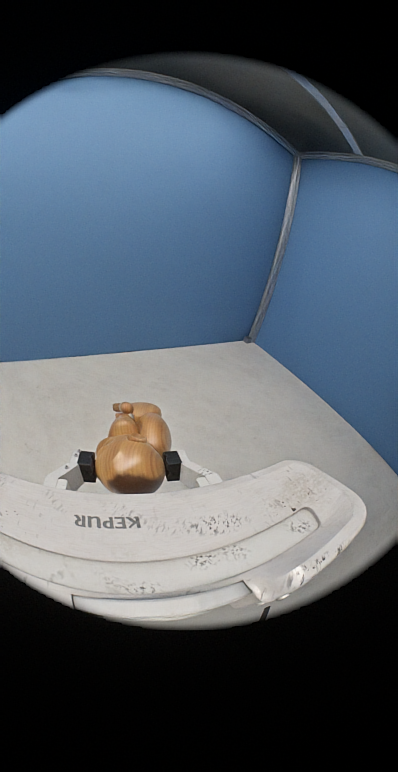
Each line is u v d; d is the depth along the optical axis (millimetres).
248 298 782
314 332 632
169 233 494
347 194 353
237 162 420
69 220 345
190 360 679
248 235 612
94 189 327
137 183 367
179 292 618
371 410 400
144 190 388
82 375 491
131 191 375
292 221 623
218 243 581
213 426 439
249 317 849
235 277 690
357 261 423
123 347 627
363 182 261
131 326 601
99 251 433
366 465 297
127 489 79
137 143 285
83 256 418
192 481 95
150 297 580
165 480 293
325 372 593
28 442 259
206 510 56
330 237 494
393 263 293
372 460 307
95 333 551
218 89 262
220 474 321
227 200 500
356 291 453
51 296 425
